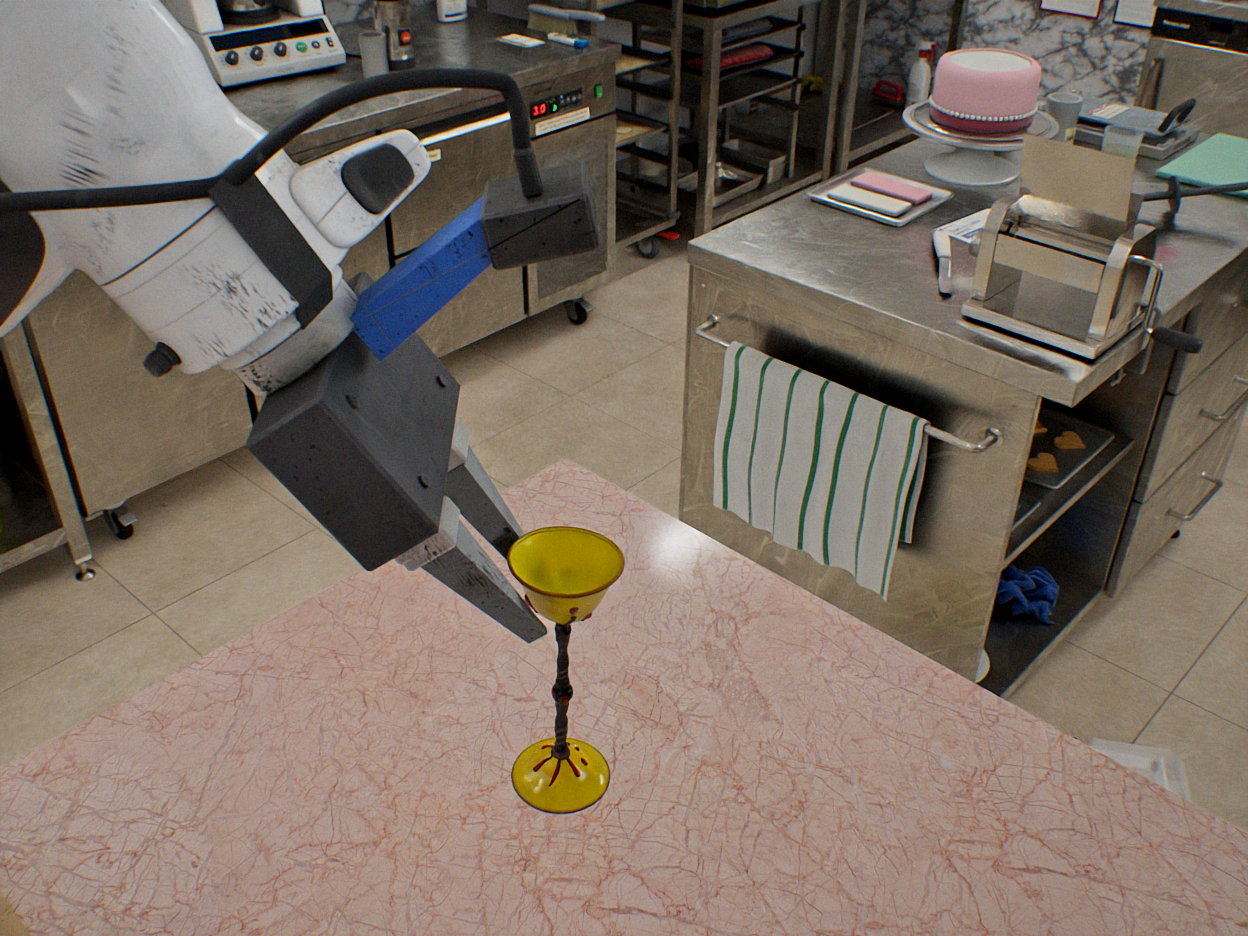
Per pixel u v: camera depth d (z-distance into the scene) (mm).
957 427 1760
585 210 451
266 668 1124
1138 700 2360
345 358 480
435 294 475
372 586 1224
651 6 3753
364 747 1042
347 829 969
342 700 1089
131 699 1089
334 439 451
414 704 1086
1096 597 2357
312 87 2895
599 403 3297
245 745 1044
